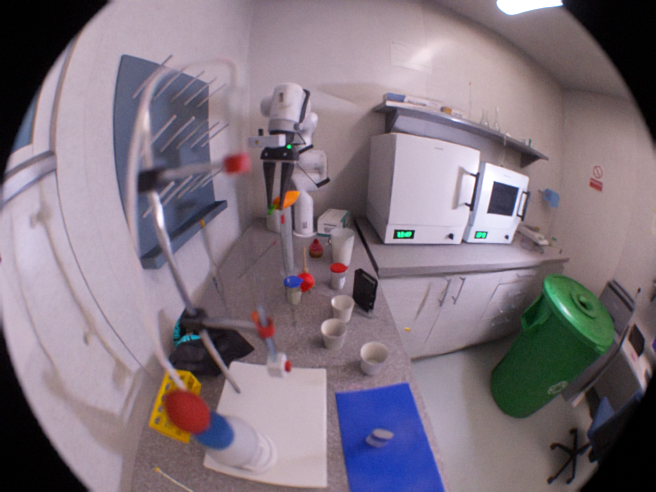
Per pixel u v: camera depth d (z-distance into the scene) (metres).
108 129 0.201
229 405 0.316
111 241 0.278
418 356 1.378
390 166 0.837
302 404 0.340
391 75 0.960
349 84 0.990
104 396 0.168
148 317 0.118
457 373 1.241
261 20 0.682
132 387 0.265
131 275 0.345
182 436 0.235
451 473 0.601
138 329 0.346
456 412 0.969
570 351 0.486
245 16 0.584
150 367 0.355
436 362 1.355
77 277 0.176
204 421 0.125
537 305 0.814
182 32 0.264
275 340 0.505
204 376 0.381
